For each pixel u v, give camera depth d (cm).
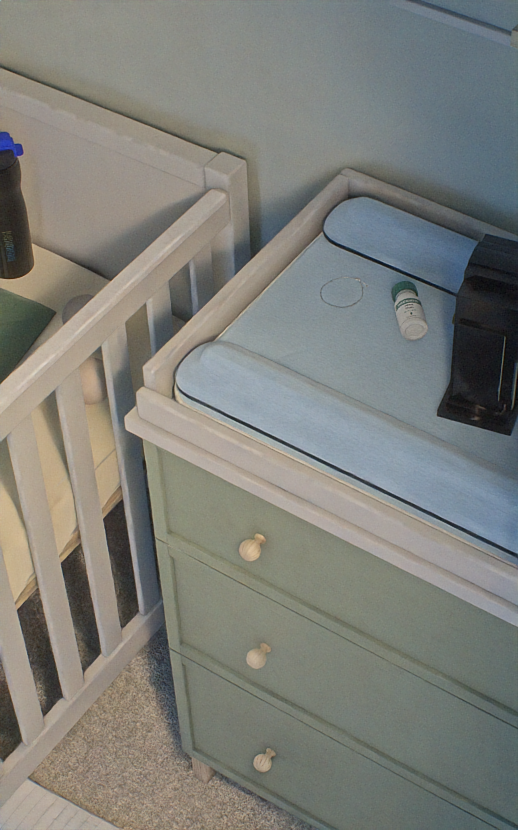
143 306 258.8
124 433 236.9
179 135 246.1
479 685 199.8
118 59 243.0
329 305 209.7
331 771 237.6
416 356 202.9
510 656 192.0
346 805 241.9
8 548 226.7
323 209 220.6
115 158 244.6
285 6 216.4
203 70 233.8
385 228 214.3
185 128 244.3
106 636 258.6
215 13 224.9
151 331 232.6
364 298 210.4
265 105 231.0
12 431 211.3
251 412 194.9
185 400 200.7
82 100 246.0
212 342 202.6
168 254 225.4
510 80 202.2
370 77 215.8
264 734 242.5
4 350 251.5
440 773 219.4
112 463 242.3
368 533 190.5
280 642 221.8
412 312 203.2
